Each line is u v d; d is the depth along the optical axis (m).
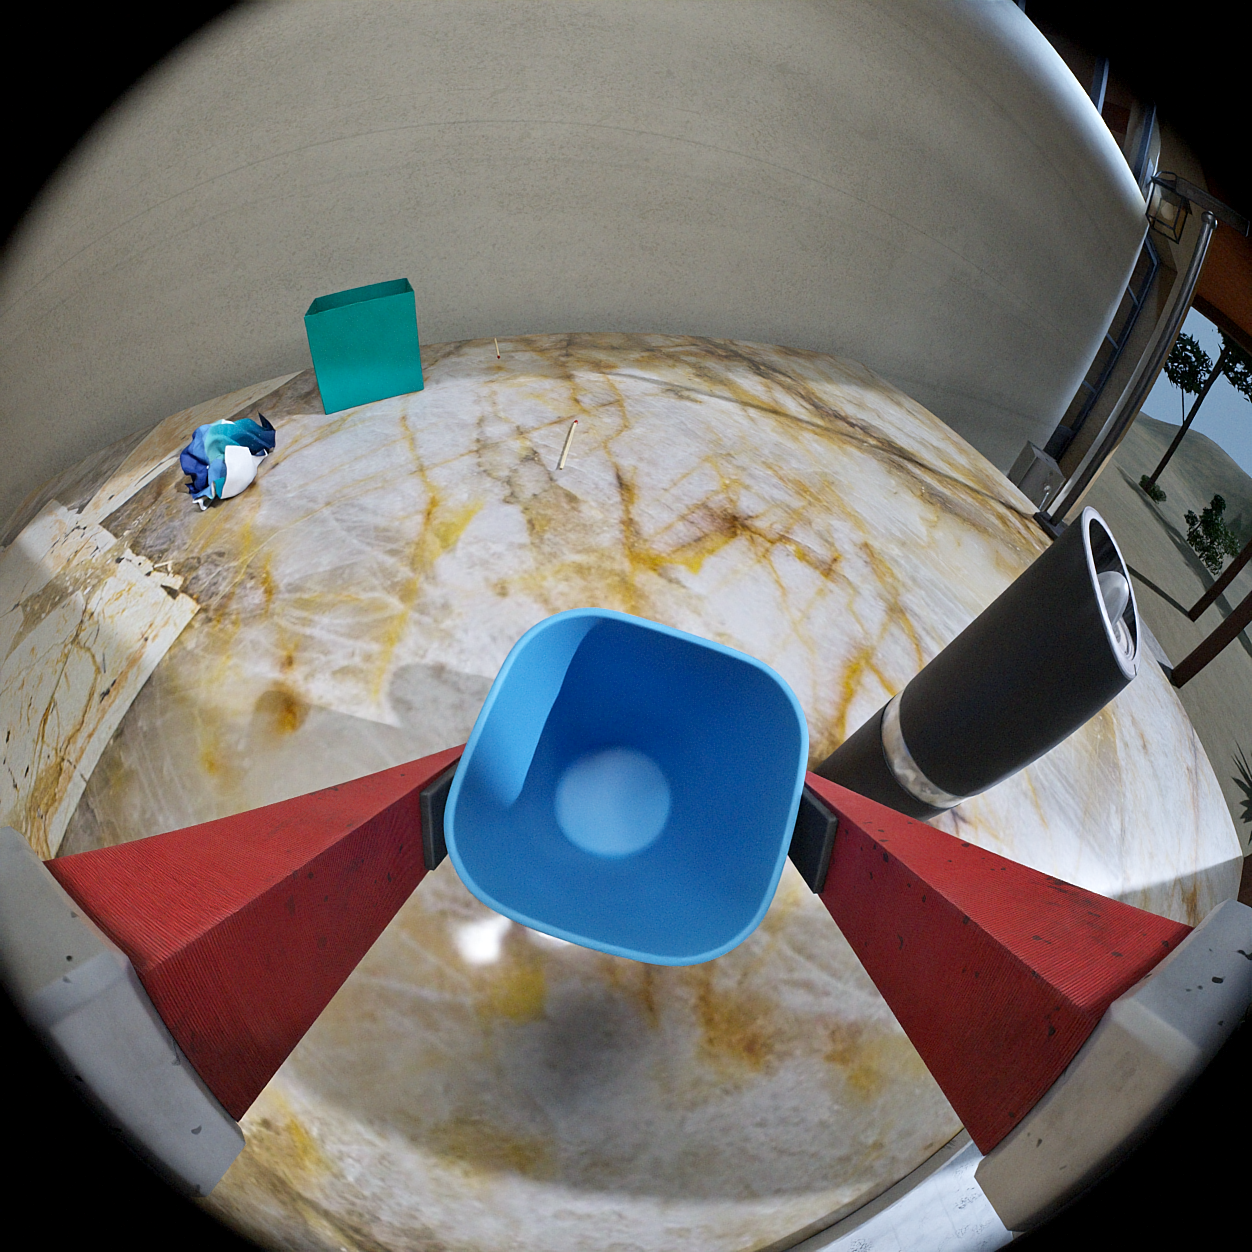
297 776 0.195
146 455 0.369
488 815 0.091
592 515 0.356
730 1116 0.119
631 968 0.167
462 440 0.409
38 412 0.255
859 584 0.349
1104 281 0.759
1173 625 1.996
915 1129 0.099
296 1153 0.062
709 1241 0.064
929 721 0.136
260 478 0.347
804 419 0.550
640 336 0.688
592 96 0.368
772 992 0.162
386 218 0.437
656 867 0.131
